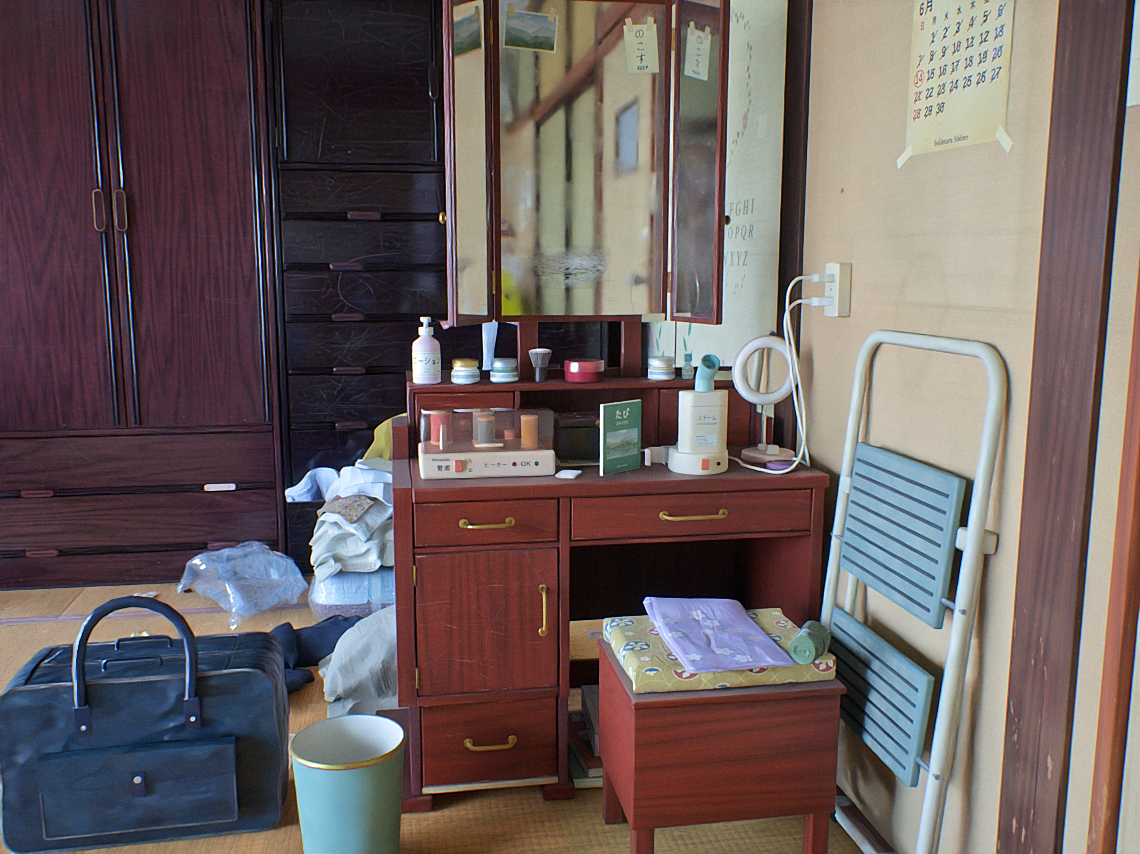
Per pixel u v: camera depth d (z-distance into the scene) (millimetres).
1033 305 1299
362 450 3207
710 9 1904
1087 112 1172
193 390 3091
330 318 3120
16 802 1667
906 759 1485
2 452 3026
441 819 1808
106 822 1672
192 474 3130
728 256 2506
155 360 3059
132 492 3102
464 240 1907
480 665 1795
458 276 1889
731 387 2111
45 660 1757
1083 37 1175
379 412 3197
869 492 1657
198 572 3182
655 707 1509
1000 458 1379
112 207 2982
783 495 1842
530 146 2017
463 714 1819
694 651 1574
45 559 3098
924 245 1561
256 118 3000
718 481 1801
